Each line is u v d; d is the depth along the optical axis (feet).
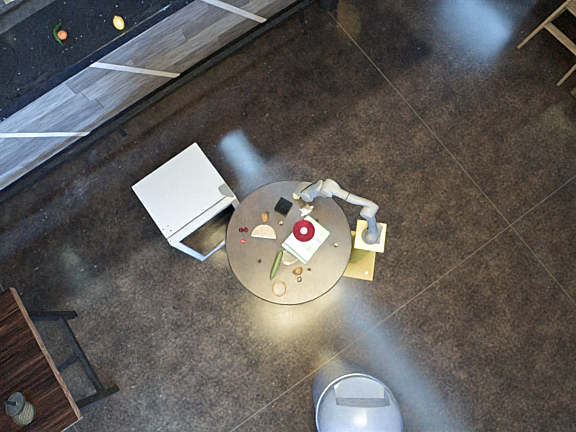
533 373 9.752
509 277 10.263
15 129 9.645
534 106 11.213
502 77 11.440
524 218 10.564
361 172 11.023
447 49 11.700
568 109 11.152
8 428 7.188
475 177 10.856
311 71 11.732
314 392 8.959
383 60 11.710
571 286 10.144
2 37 8.339
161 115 11.644
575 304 10.047
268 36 12.041
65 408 7.222
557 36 10.501
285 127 11.396
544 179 10.761
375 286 10.367
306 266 7.513
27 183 10.629
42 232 11.060
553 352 9.832
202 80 11.824
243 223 7.736
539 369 9.765
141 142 11.494
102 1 8.411
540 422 9.512
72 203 11.199
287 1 11.765
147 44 9.945
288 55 11.876
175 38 10.345
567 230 10.447
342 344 10.103
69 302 10.620
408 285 10.336
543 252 10.356
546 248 10.374
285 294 7.422
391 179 10.945
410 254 10.499
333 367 9.049
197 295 10.516
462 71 11.532
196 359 10.178
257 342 10.203
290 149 11.251
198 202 8.117
